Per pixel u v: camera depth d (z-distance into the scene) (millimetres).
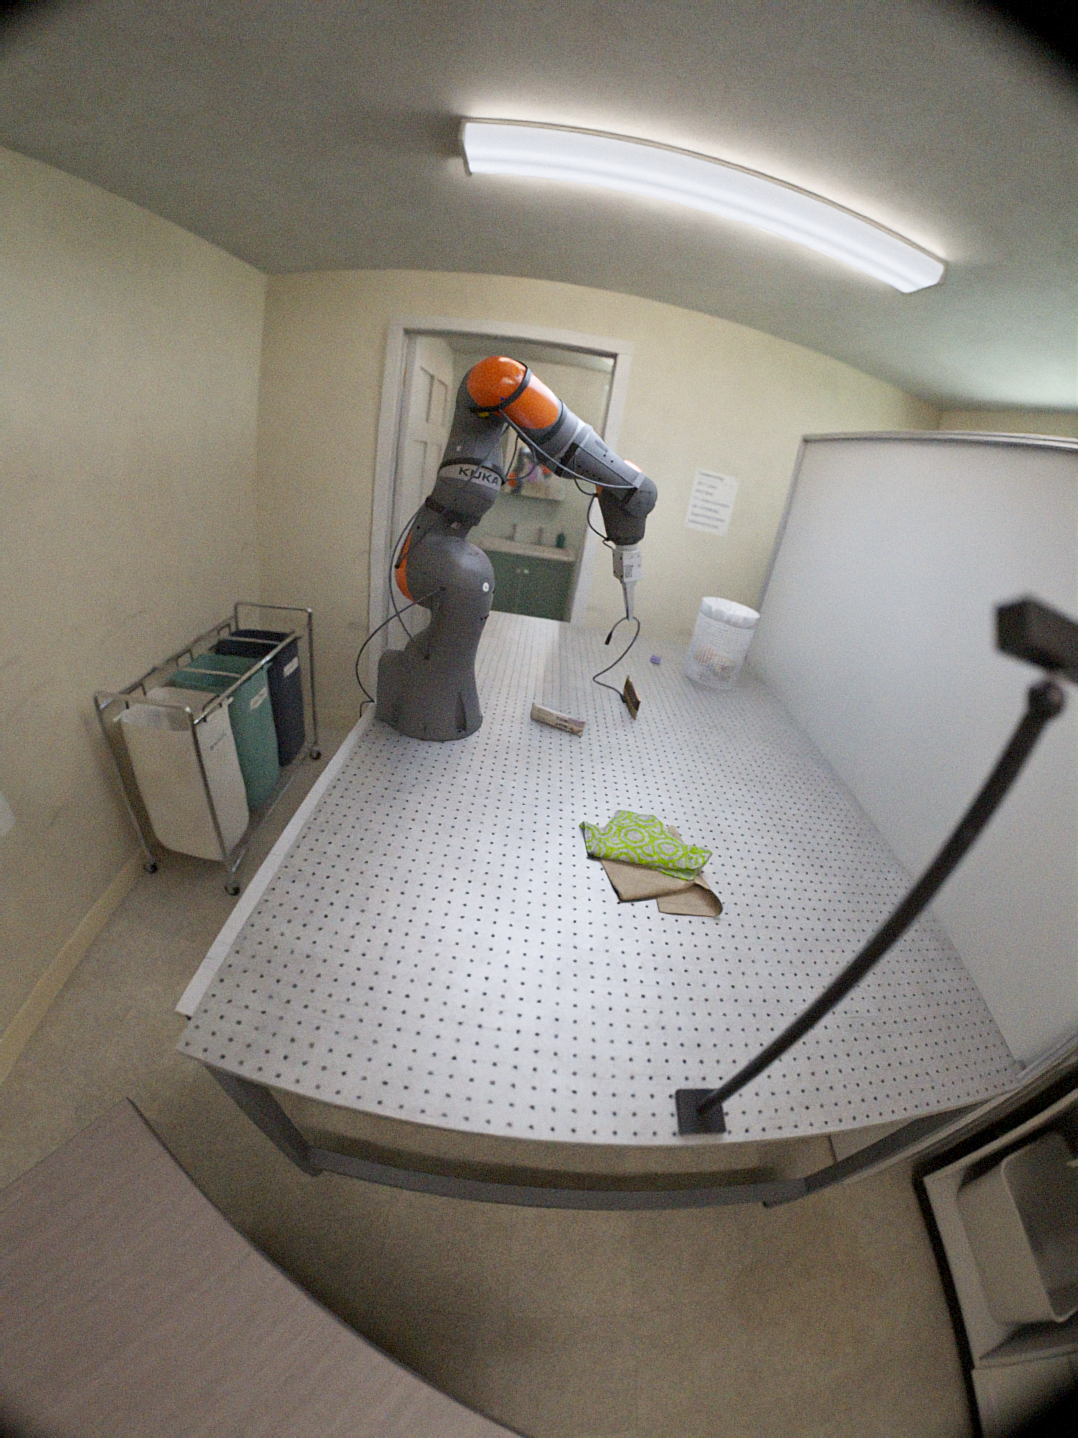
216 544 1872
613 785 1078
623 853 859
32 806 1062
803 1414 356
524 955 685
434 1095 483
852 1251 719
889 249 656
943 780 840
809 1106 475
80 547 1122
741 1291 686
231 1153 899
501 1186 814
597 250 1232
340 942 650
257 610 2373
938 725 878
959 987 623
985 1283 447
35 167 423
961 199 404
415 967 645
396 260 1473
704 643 1619
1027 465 598
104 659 1327
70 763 1218
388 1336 591
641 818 935
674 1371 525
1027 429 1157
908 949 708
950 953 694
